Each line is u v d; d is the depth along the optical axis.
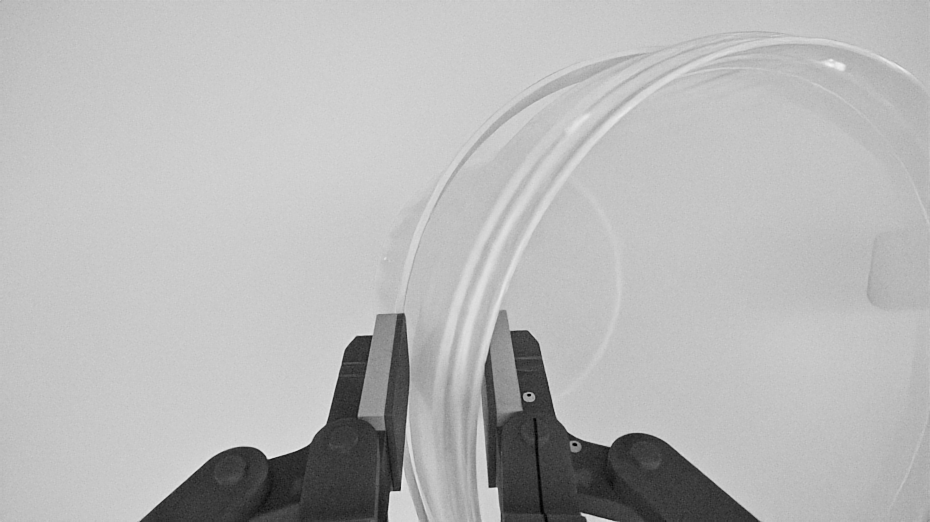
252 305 0.400
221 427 0.382
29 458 0.360
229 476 0.094
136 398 0.377
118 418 0.373
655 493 0.091
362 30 0.452
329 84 0.439
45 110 0.399
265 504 0.097
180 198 0.404
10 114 0.394
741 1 0.522
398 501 0.394
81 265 0.385
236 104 0.423
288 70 0.435
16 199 0.385
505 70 0.467
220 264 0.401
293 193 0.419
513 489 0.092
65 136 0.398
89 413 0.370
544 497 0.091
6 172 0.387
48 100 0.400
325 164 0.427
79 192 0.393
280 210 0.415
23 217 0.384
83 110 0.403
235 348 0.393
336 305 0.410
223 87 0.424
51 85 0.403
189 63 0.423
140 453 0.371
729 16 0.517
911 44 0.548
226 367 0.390
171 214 0.401
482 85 0.461
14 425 0.362
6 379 0.365
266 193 0.415
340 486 0.093
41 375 0.369
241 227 0.408
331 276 0.413
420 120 0.447
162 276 0.393
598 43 0.487
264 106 0.427
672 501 0.090
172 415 0.379
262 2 0.441
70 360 0.374
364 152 0.434
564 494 0.091
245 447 0.101
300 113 0.431
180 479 0.373
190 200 0.405
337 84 0.440
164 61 0.420
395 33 0.456
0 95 0.396
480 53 0.466
